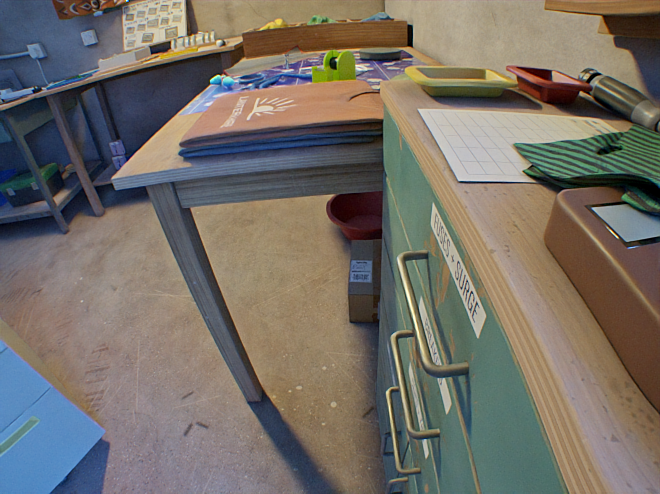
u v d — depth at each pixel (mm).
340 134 501
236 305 1354
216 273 1510
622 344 98
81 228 1917
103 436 907
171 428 948
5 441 643
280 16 1845
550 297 128
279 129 491
